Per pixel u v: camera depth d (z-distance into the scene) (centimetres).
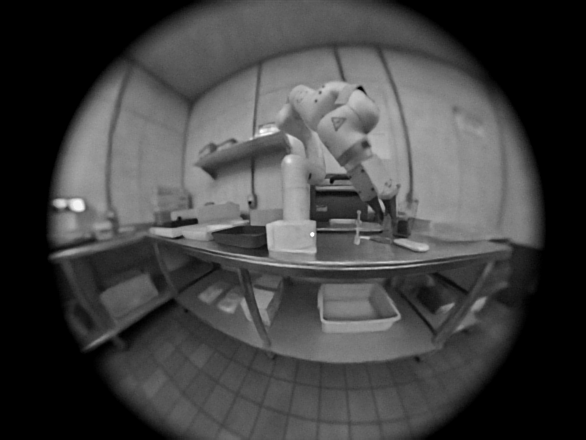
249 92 73.3
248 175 93.2
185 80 51.2
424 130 49.1
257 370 37.5
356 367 36.0
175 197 89.5
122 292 28.4
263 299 58.6
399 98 45.6
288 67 58.7
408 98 44.3
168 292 63.7
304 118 18.8
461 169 44.4
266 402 21.3
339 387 27.3
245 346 52.1
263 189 92.9
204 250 28.4
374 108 9.9
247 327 52.1
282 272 23.3
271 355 43.4
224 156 74.1
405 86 40.7
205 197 110.3
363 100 9.7
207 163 78.5
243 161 91.5
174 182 103.4
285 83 65.2
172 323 51.3
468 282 21.1
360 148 14.2
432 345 22.1
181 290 73.4
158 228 41.6
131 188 53.0
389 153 63.8
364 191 19.7
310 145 33.0
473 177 40.3
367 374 30.4
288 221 28.2
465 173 43.5
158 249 53.8
